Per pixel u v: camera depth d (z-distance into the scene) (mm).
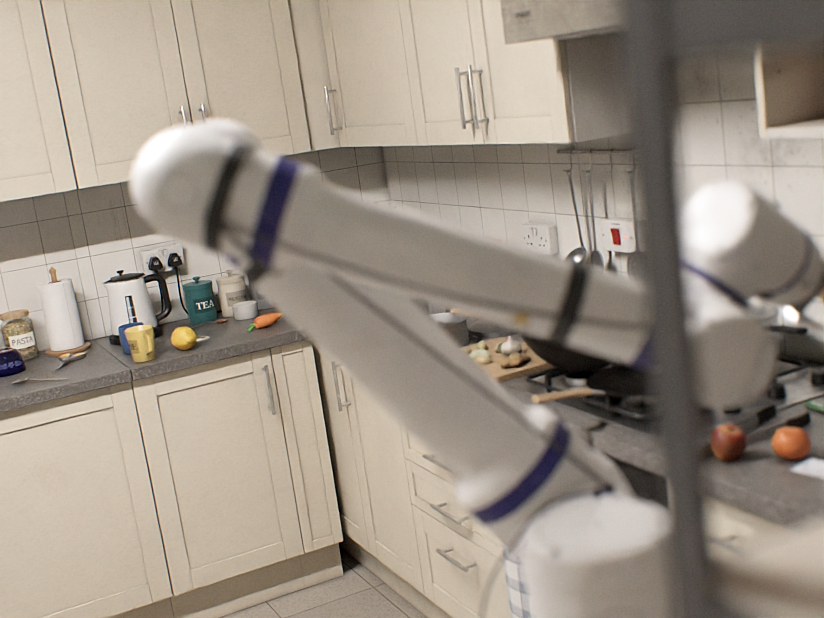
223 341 3552
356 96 3647
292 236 1087
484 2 2816
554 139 2653
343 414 3579
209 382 3481
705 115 2626
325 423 3778
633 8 542
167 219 1091
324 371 3674
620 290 1129
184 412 3463
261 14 3697
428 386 1260
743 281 1242
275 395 3585
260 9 3693
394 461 3286
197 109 3634
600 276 1136
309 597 3717
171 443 3456
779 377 2380
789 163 2420
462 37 2939
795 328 2185
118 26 3496
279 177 1091
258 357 3543
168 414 3440
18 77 3383
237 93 3693
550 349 2430
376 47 3434
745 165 2543
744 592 584
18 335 3640
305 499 3679
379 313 1212
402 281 1081
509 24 2456
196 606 3617
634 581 1087
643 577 1089
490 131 2913
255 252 1103
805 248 1280
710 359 1105
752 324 1100
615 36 2622
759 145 2490
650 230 567
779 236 1239
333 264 1074
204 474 3517
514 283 1112
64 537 3345
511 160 3454
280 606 3681
